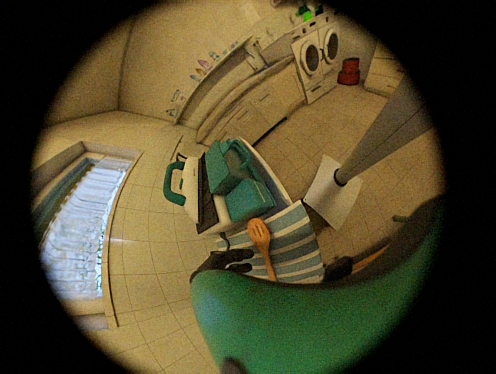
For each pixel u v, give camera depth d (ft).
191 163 0.885
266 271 0.540
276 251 0.543
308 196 1.749
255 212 0.571
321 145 1.890
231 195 0.653
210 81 1.280
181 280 0.540
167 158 1.555
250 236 0.687
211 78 1.129
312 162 2.309
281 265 0.470
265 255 0.555
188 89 1.283
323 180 1.431
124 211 0.402
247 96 1.701
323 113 1.269
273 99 1.825
